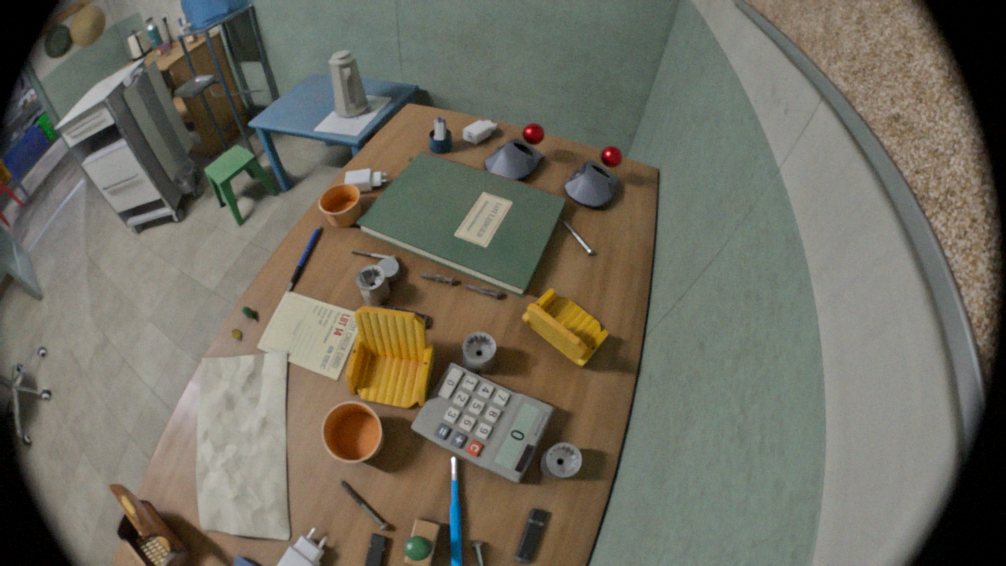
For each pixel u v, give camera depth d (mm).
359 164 703
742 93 345
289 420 419
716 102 442
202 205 1633
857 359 118
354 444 406
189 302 1298
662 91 935
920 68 68
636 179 721
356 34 1371
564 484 399
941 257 64
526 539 352
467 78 1424
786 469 141
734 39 382
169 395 1053
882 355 100
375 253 570
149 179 1252
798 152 215
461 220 594
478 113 1556
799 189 209
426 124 789
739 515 161
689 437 276
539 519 367
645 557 240
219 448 377
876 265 118
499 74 1363
